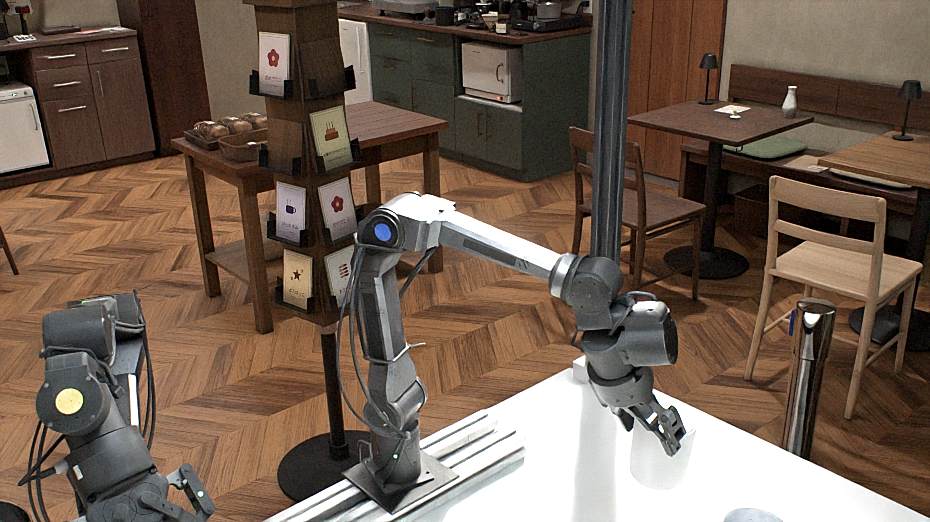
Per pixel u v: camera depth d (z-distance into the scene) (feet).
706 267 13.500
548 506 4.254
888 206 12.701
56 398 2.630
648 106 17.758
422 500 4.176
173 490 8.840
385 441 4.095
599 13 4.598
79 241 15.452
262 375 10.933
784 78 14.722
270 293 13.205
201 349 11.609
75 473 2.765
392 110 13.606
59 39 18.090
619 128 4.816
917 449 9.162
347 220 7.877
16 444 9.667
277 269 12.217
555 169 18.335
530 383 10.592
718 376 10.632
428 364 11.084
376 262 3.709
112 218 16.538
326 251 7.858
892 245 14.173
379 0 20.057
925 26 12.907
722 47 15.589
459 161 19.456
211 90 22.150
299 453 9.264
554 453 4.655
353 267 3.625
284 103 7.386
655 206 12.098
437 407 10.148
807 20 14.270
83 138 19.010
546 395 5.193
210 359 11.349
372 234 3.641
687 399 10.171
